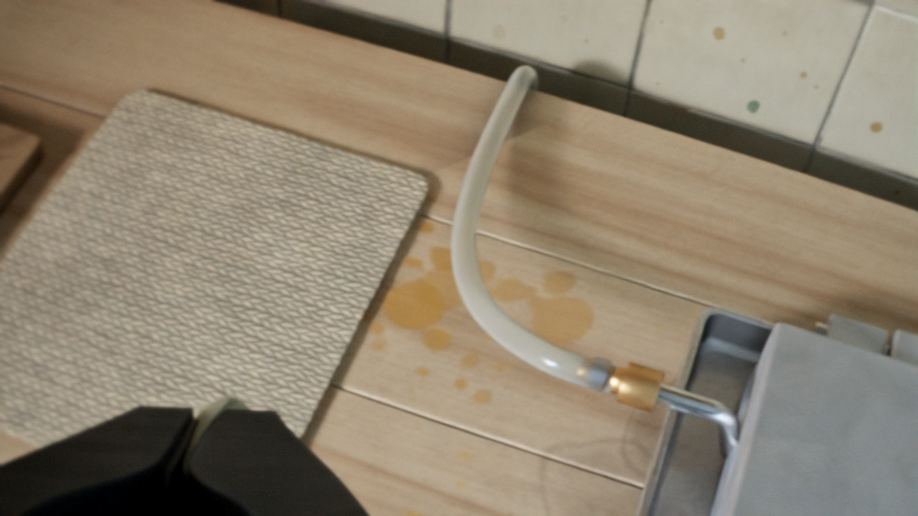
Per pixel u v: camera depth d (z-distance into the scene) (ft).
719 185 2.759
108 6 2.859
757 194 2.759
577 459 2.295
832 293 2.618
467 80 2.851
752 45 2.834
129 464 0.466
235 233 2.477
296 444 0.501
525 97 2.842
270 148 2.626
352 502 0.448
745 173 2.793
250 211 2.516
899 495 1.962
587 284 2.542
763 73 2.894
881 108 2.868
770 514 1.911
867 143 2.972
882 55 2.739
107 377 2.233
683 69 2.960
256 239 2.475
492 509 2.209
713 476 2.241
